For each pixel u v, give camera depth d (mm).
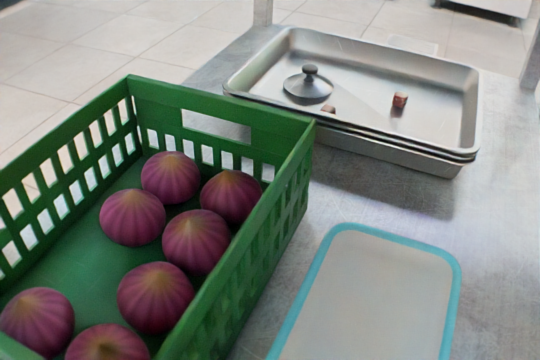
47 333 375
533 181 646
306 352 364
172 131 597
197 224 469
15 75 1274
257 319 459
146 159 644
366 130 629
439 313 390
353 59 869
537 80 867
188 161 573
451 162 597
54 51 1406
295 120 497
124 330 384
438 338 367
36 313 379
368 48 849
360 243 457
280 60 863
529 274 508
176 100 550
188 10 1693
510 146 715
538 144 724
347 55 870
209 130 718
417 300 405
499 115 791
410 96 784
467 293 487
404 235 556
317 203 597
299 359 359
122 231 484
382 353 363
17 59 1361
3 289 451
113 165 589
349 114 729
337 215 580
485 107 811
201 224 472
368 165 662
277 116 504
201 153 601
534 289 490
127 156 614
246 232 371
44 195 480
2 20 1641
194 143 593
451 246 543
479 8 1899
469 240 551
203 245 464
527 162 683
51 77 1263
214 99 526
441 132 700
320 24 1613
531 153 702
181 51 1401
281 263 518
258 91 776
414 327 383
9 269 453
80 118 504
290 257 525
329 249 440
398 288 416
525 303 475
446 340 356
